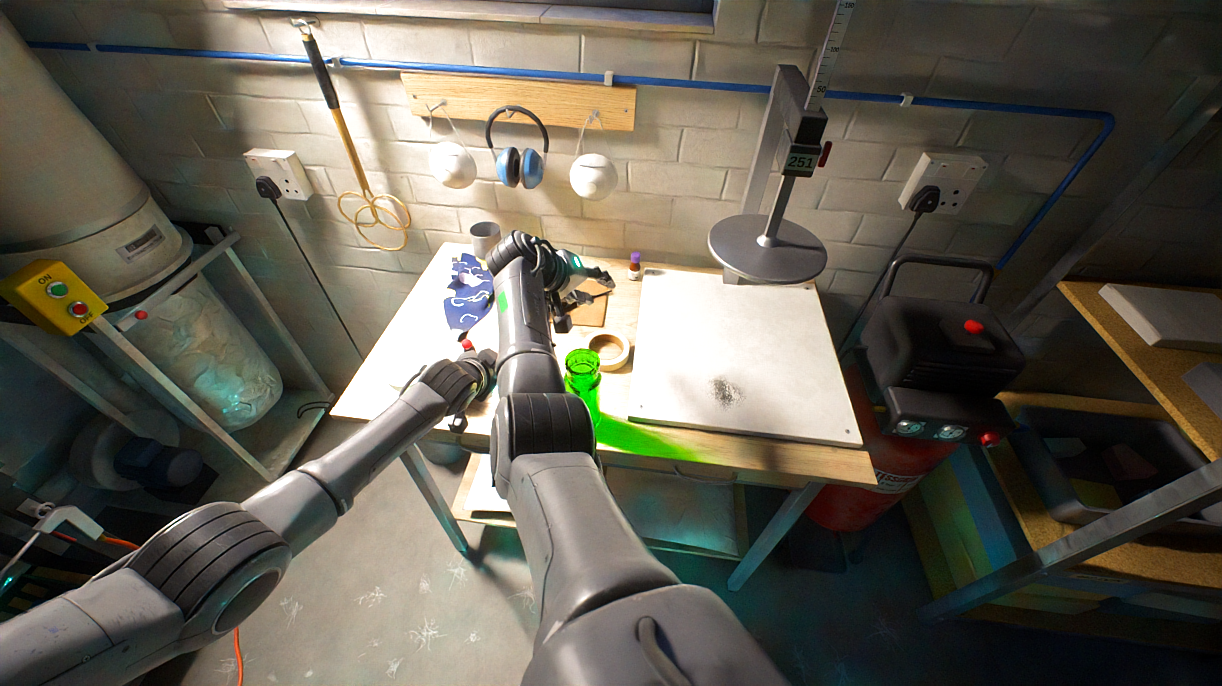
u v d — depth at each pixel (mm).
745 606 1456
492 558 1540
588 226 1211
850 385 1175
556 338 1040
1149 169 899
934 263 1051
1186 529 1046
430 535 1588
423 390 594
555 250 741
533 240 621
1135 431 1224
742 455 840
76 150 986
